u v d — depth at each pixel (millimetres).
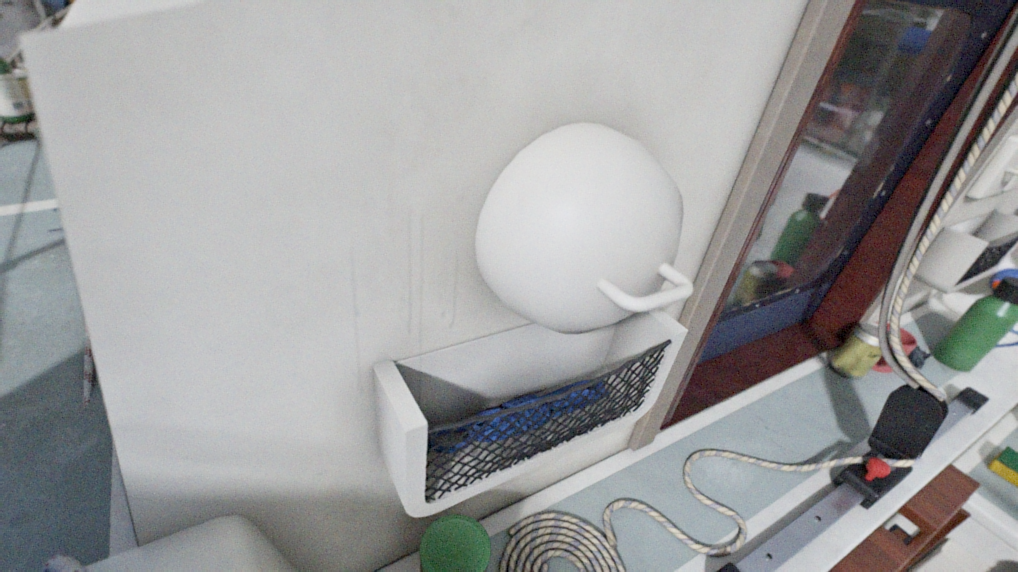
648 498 709
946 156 613
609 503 695
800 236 823
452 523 533
